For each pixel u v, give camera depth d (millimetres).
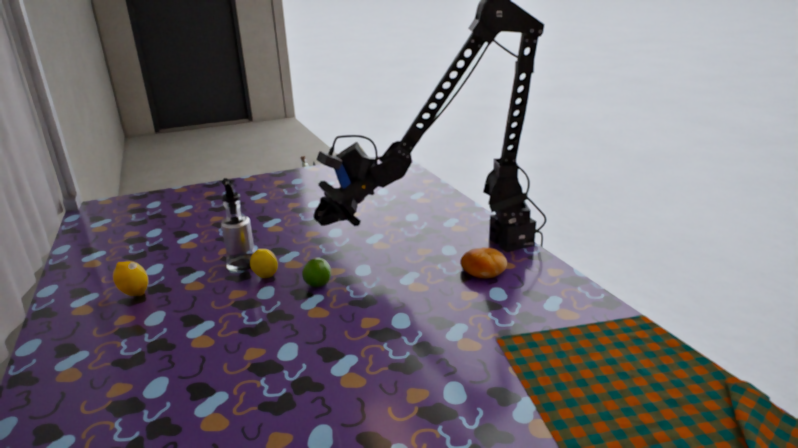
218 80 5473
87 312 1102
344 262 1272
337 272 1229
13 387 897
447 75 1152
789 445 748
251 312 1089
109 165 3667
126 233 1450
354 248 1337
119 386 895
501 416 815
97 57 4320
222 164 4414
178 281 1209
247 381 900
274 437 788
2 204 1122
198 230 1456
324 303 1113
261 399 861
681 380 875
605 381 878
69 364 950
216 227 1471
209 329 1038
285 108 5818
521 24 1087
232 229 1203
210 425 812
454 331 1014
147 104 5244
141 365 944
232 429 804
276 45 5541
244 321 1060
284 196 1671
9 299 1042
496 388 871
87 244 1393
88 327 1053
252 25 5373
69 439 791
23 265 1178
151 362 951
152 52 5128
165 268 1266
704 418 799
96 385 899
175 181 4063
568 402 837
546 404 834
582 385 871
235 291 1164
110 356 969
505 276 1195
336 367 928
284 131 5334
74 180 1628
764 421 778
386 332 1017
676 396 842
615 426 790
